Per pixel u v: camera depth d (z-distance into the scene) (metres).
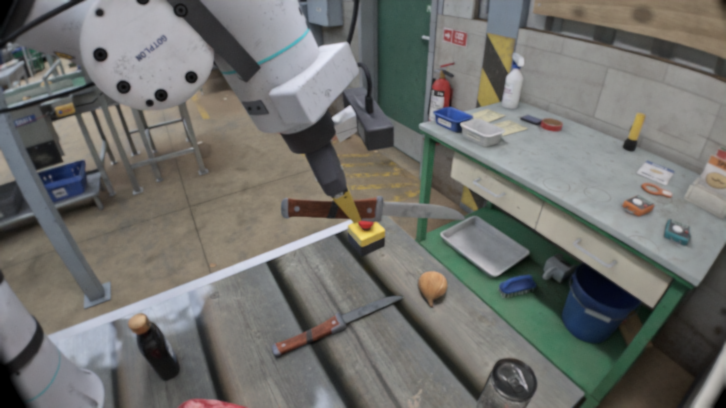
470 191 2.295
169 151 3.252
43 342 0.444
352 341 0.651
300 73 0.325
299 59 0.320
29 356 0.403
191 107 4.259
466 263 1.720
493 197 1.301
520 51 1.671
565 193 1.053
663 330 1.429
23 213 2.170
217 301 0.730
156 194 2.636
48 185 2.186
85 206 2.512
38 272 1.921
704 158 1.127
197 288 0.759
